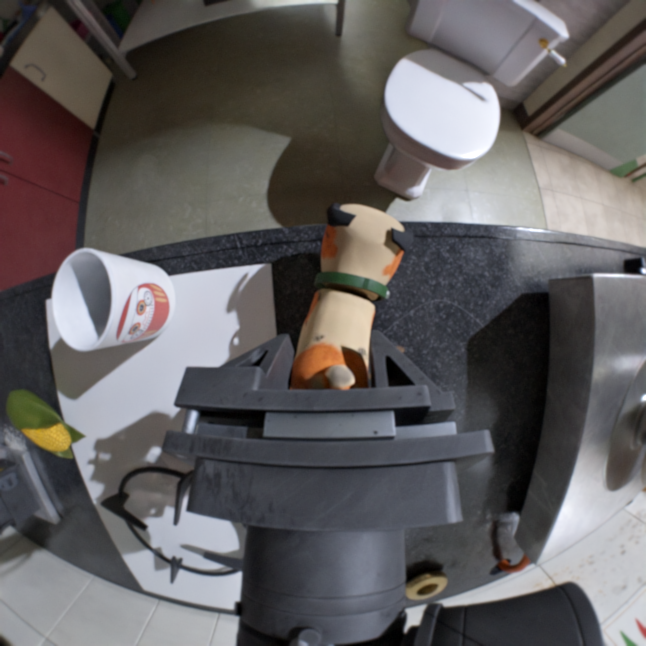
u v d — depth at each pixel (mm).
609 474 179
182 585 263
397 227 180
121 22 809
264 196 1058
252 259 244
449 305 250
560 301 214
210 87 1016
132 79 980
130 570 265
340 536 58
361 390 80
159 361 244
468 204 1073
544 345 254
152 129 1023
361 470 67
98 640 128
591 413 173
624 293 168
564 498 180
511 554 274
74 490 255
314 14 990
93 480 251
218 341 244
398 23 1000
